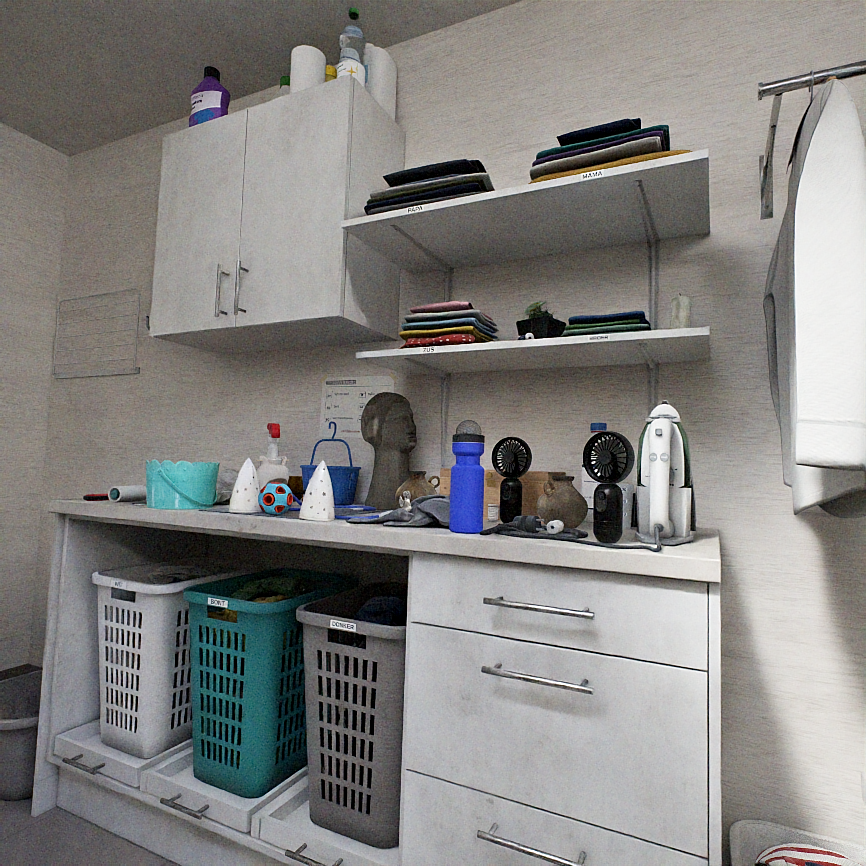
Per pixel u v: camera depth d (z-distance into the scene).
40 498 2.695
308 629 1.361
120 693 1.654
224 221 1.833
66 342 2.711
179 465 1.480
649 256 1.561
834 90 0.902
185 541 2.076
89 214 2.711
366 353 1.587
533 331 1.536
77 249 2.731
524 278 1.720
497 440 1.717
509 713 1.051
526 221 1.464
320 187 1.668
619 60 1.644
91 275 2.666
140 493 1.711
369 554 1.855
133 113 2.451
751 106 1.482
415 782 1.122
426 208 1.422
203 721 1.592
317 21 1.908
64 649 1.689
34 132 2.620
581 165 1.306
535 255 1.693
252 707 1.436
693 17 1.563
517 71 1.784
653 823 0.932
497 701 1.062
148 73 2.193
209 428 2.251
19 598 2.613
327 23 1.915
